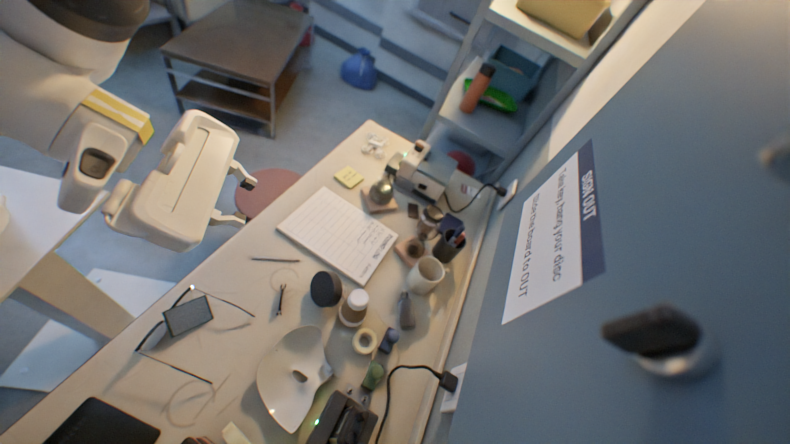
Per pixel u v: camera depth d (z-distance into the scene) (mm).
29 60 255
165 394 518
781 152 109
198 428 504
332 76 2800
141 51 2177
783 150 108
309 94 2503
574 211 291
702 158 182
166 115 1878
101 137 280
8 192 650
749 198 143
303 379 595
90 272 1223
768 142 112
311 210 839
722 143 174
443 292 824
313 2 3034
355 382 620
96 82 333
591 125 371
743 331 117
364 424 466
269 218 796
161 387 522
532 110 1385
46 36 261
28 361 1009
